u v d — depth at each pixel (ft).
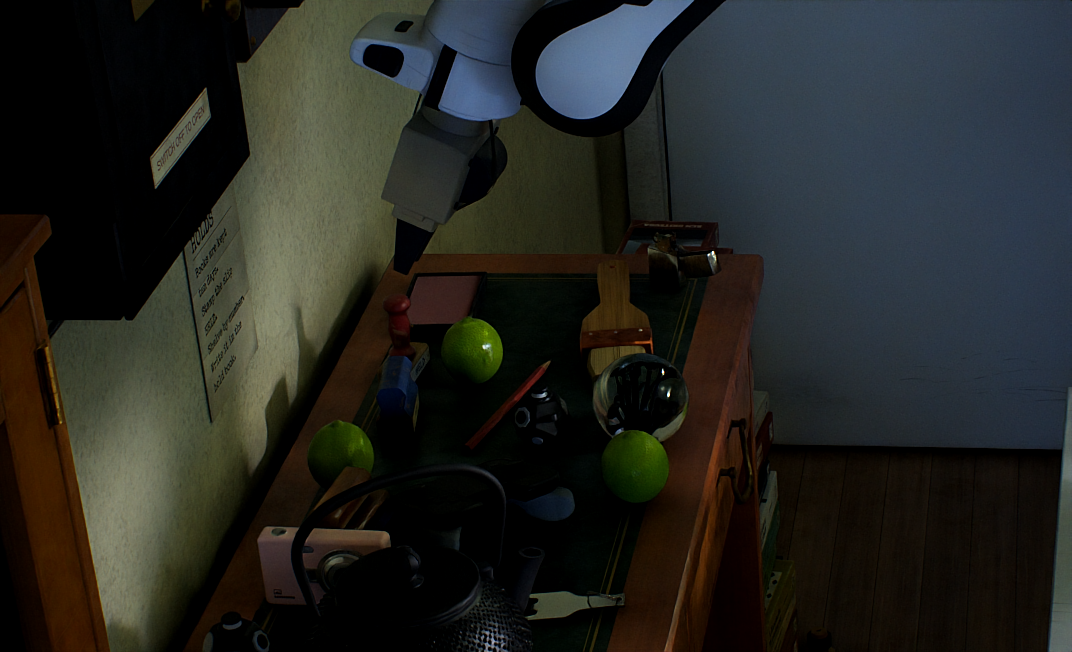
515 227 10.231
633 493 6.411
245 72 6.774
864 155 11.858
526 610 6.089
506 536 6.405
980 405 12.348
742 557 8.206
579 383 7.116
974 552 11.664
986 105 11.634
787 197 12.029
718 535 7.159
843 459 12.527
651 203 12.121
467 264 7.897
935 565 11.592
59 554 4.709
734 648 8.375
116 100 4.979
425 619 5.492
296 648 6.026
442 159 6.011
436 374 7.239
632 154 12.017
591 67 5.524
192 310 6.363
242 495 6.768
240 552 6.449
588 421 6.912
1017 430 12.374
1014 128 11.661
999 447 12.435
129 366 5.928
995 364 12.231
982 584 11.419
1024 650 10.931
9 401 4.478
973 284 12.059
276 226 7.053
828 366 12.404
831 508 12.118
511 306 7.597
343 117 7.719
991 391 12.302
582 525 6.422
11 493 4.544
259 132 6.897
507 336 7.419
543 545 6.351
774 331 12.370
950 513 11.987
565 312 7.529
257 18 6.642
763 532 9.749
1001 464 12.355
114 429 5.836
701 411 6.912
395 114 8.335
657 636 5.945
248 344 6.790
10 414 4.482
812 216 12.050
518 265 7.859
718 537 7.159
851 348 12.335
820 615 11.303
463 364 7.056
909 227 11.984
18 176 4.995
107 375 5.790
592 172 11.959
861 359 12.352
